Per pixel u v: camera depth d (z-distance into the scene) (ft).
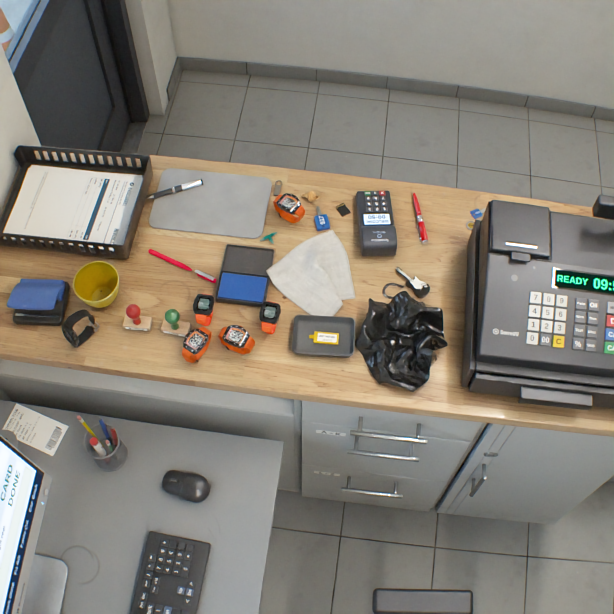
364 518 8.087
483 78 10.361
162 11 9.683
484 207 6.039
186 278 5.732
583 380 5.031
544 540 7.967
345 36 10.059
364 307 5.632
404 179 10.063
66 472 5.796
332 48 10.283
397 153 10.258
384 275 5.753
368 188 6.109
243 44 10.417
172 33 10.330
